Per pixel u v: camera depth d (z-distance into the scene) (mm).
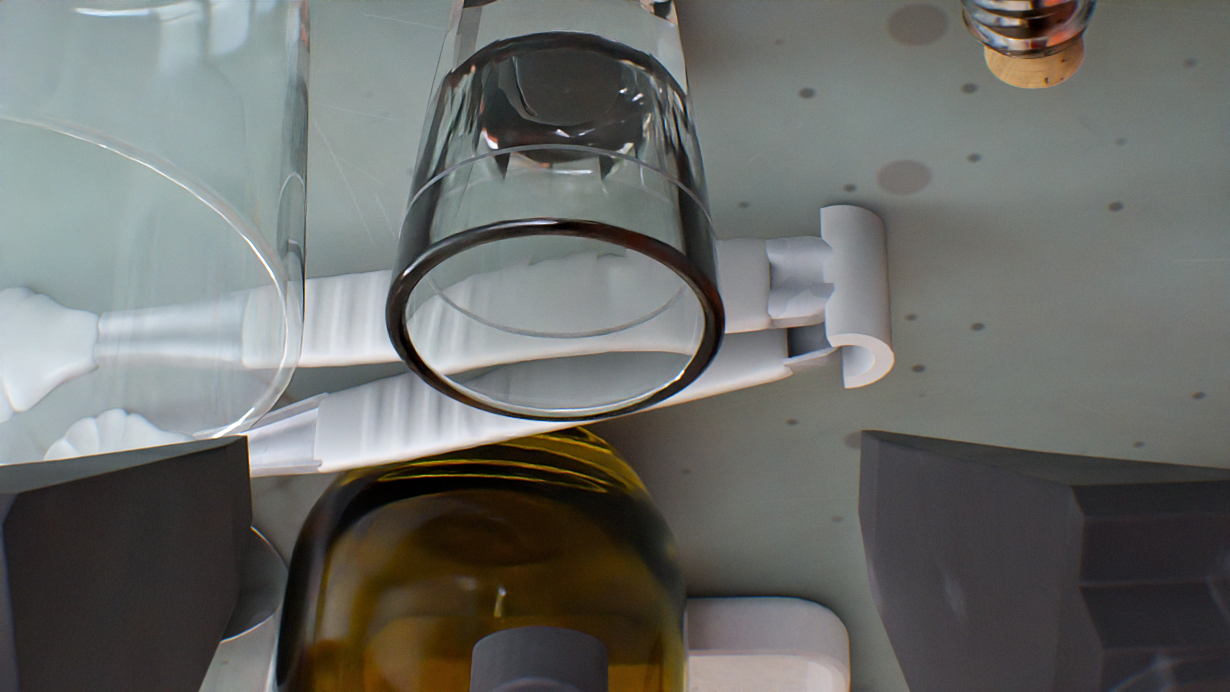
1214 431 462
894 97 390
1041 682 196
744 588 516
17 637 189
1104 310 432
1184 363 444
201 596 241
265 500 496
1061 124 393
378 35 384
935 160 401
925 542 230
